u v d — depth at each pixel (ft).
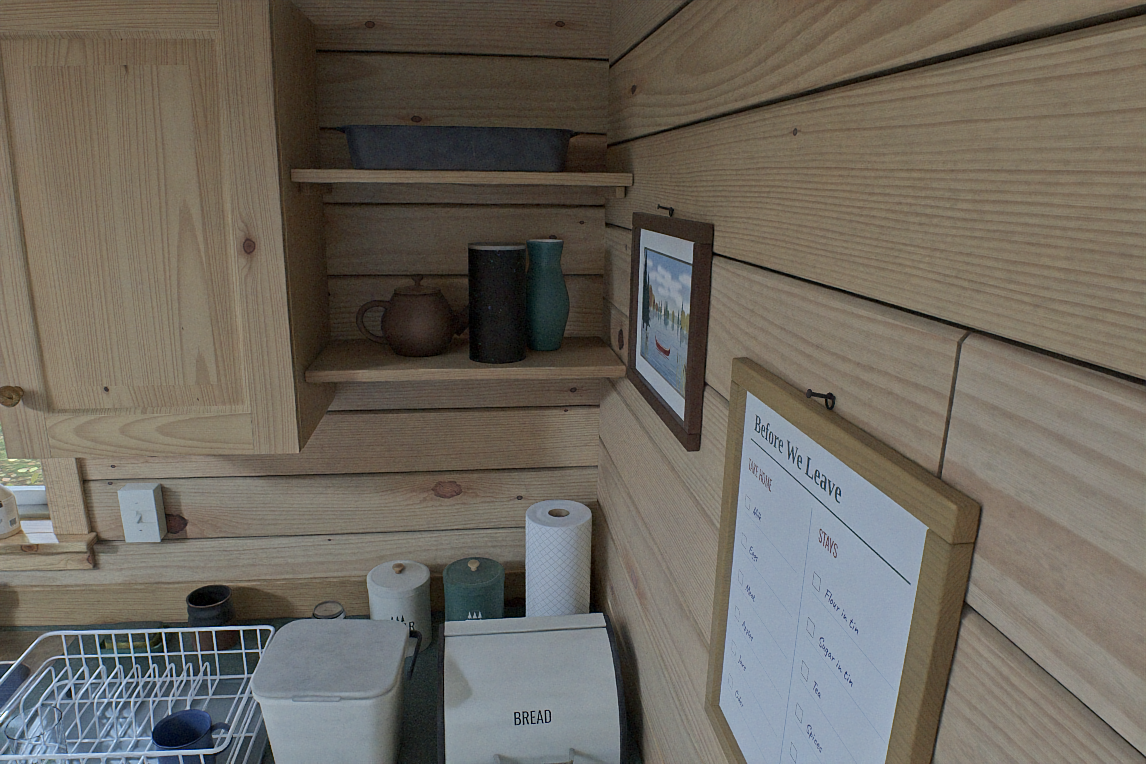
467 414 4.951
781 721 2.024
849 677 1.646
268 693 3.369
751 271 2.292
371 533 5.094
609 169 4.556
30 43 3.162
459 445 4.999
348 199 4.501
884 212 1.528
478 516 5.150
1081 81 1.001
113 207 3.371
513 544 5.241
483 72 4.418
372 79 4.344
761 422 2.154
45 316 3.466
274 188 3.446
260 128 3.370
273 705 3.413
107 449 3.650
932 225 1.365
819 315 1.834
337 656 3.651
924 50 1.367
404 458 4.971
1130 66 0.918
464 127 3.606
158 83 3.264
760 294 2.211
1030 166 1.109
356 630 3.874
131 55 3.226
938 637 1.290
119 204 3.371
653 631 3.619
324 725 3.461
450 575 4.757
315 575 5.102
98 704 4.124
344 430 4.867
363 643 3.764
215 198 3.439
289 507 4.951
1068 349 1.045
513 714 3.738
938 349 1.356
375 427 4.890
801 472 1.892
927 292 1.387
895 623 1.461
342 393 4.802
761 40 2.148
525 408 5.007
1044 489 1.095
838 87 1.809
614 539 4.605
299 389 3.797
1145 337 0.914
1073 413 1.037
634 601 4.048
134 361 3.562
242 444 3.737
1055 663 1.068
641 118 3.684
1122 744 0.956
